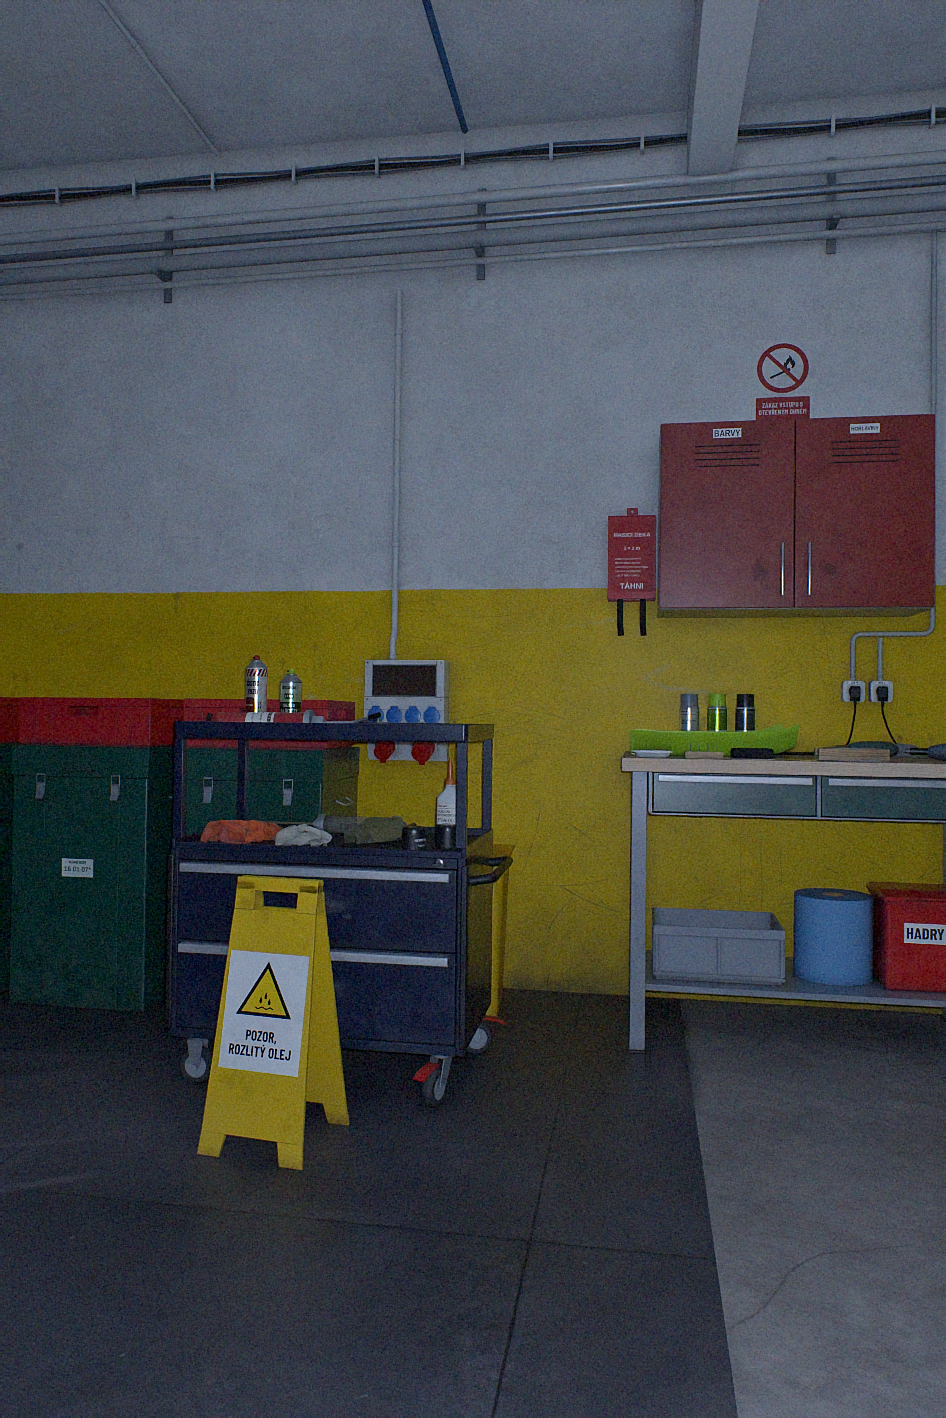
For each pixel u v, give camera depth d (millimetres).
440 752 3668
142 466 3937
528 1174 2170
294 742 3269
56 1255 1823
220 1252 1840
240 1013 2288
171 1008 2645
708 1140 2356
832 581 3202
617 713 3607
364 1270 1787
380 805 3749
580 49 3282
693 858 3553
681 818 3562
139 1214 1976
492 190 3648
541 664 3657
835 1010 3427
